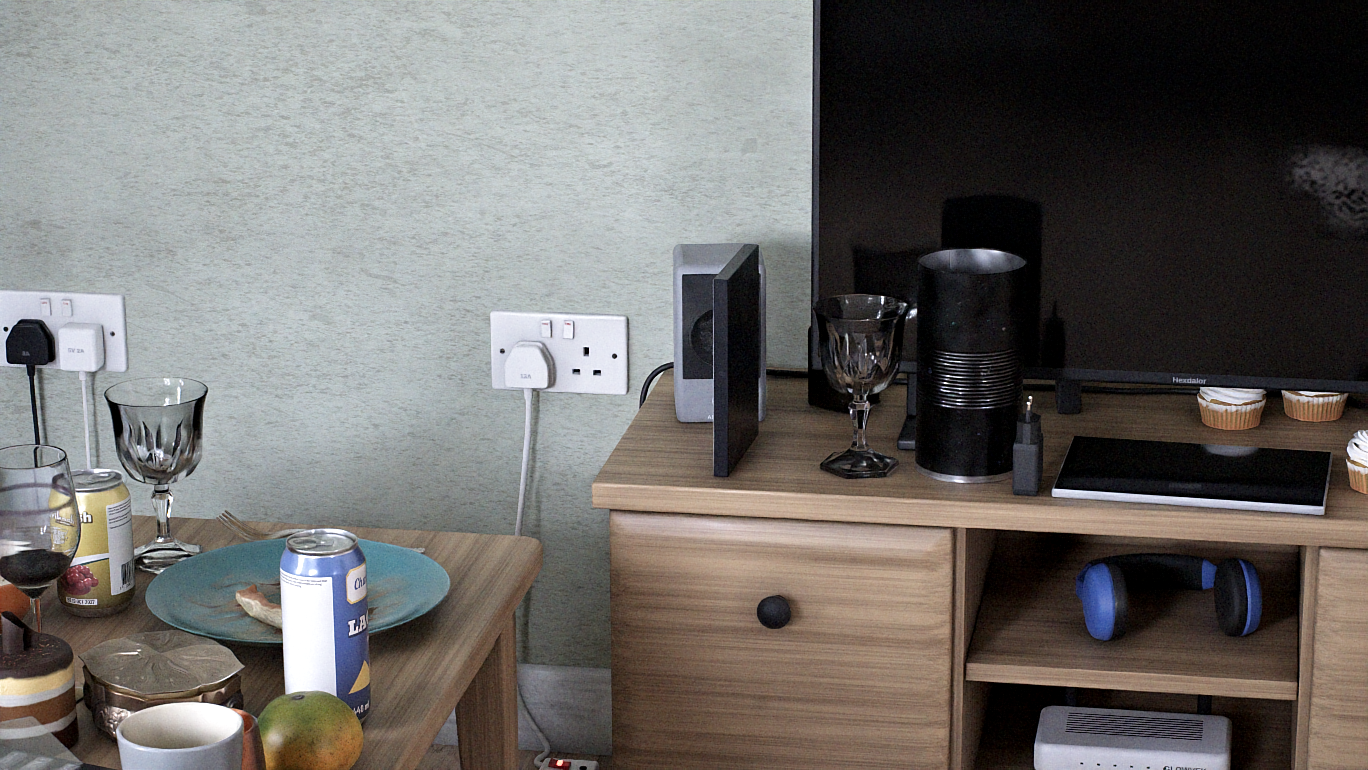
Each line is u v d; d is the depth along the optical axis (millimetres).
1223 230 3121
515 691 3010
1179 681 3072
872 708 3100
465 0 3408
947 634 3072
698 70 3386
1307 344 3138
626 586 3110
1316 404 3237
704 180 3418
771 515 3058
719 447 3085
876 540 3054
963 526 3029
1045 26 3094
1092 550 3399
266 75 3468
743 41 3369
